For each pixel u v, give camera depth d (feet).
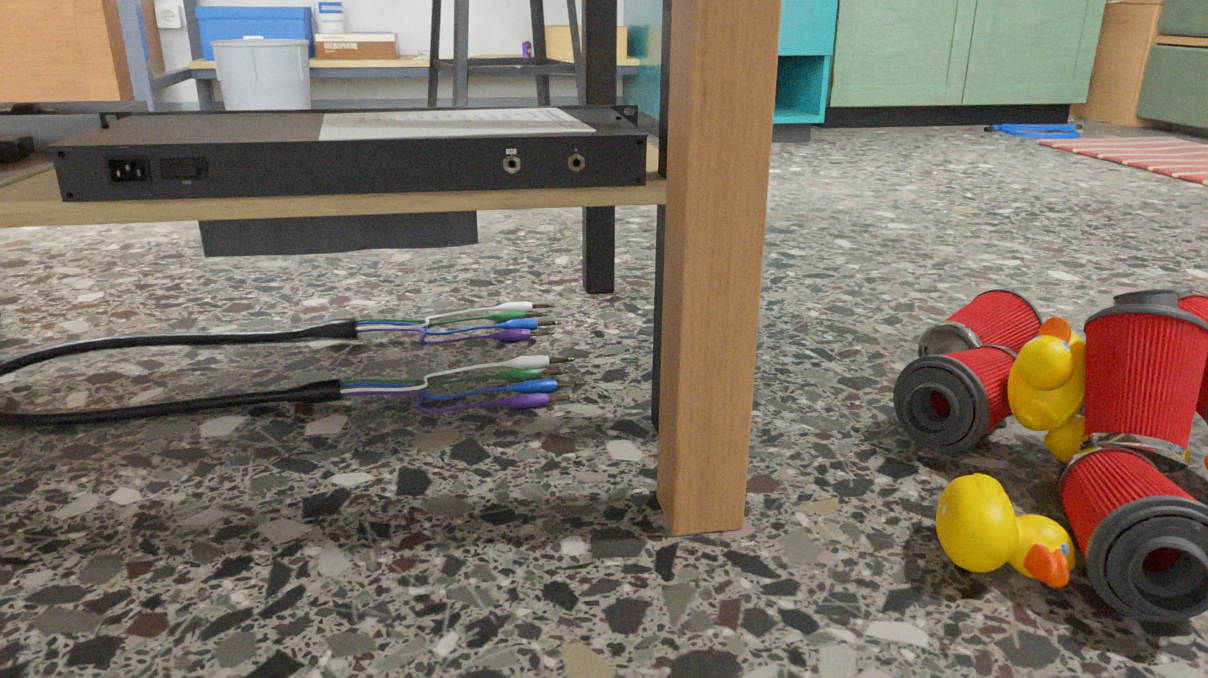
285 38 7.911
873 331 3.452
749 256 1.892
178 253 4.420
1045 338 2.299
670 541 2.109
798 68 8.180
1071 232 4.955
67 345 3.164
